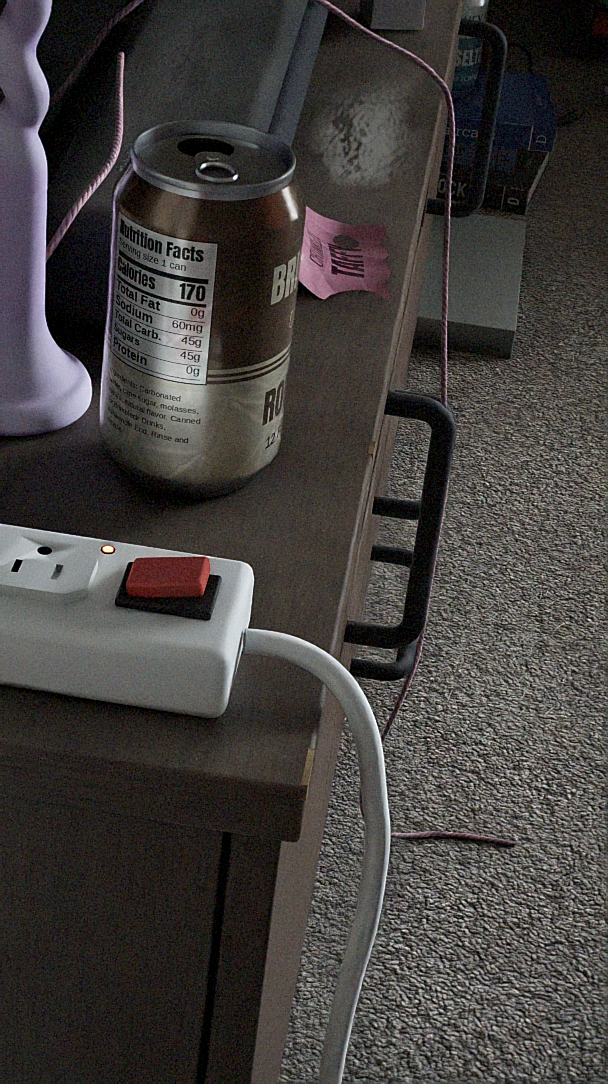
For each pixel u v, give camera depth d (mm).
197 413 726
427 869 1382
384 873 677
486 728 1513
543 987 1302
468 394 1923
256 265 701
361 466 786
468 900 1361
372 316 888
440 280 2045
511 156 2278
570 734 1517
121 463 749
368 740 660
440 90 1114
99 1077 716
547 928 1346
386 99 1094
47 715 645
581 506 1780
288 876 763
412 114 1082
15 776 639
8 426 772
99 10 1125
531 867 1394
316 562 729
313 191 989
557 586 1675
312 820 967
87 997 696
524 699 1547
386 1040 1252
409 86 1114
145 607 647
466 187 2267
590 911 1364
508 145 2263
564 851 1410
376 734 661
